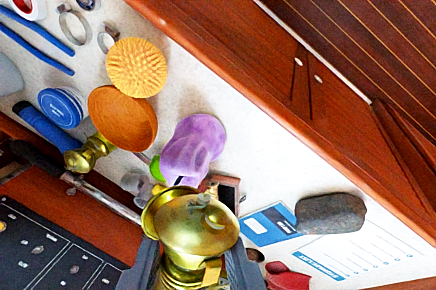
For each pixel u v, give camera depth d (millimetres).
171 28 254
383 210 364
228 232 122
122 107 378
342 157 315
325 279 540
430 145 971
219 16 469
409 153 710
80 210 472
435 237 335
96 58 346
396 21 873
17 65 404
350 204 341
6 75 428
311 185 376
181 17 285
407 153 717
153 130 332
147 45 275
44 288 371
